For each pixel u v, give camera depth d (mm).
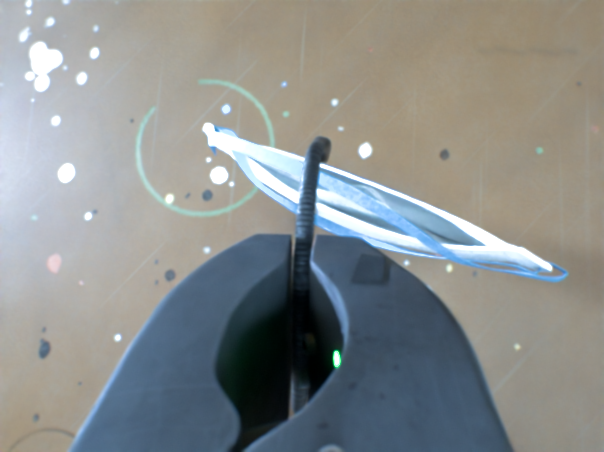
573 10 308
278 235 130
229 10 323
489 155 297
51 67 324
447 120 302
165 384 67
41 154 315
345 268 105
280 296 111
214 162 307
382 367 71
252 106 311
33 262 304
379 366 71
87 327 295
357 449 58
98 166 311
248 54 317
